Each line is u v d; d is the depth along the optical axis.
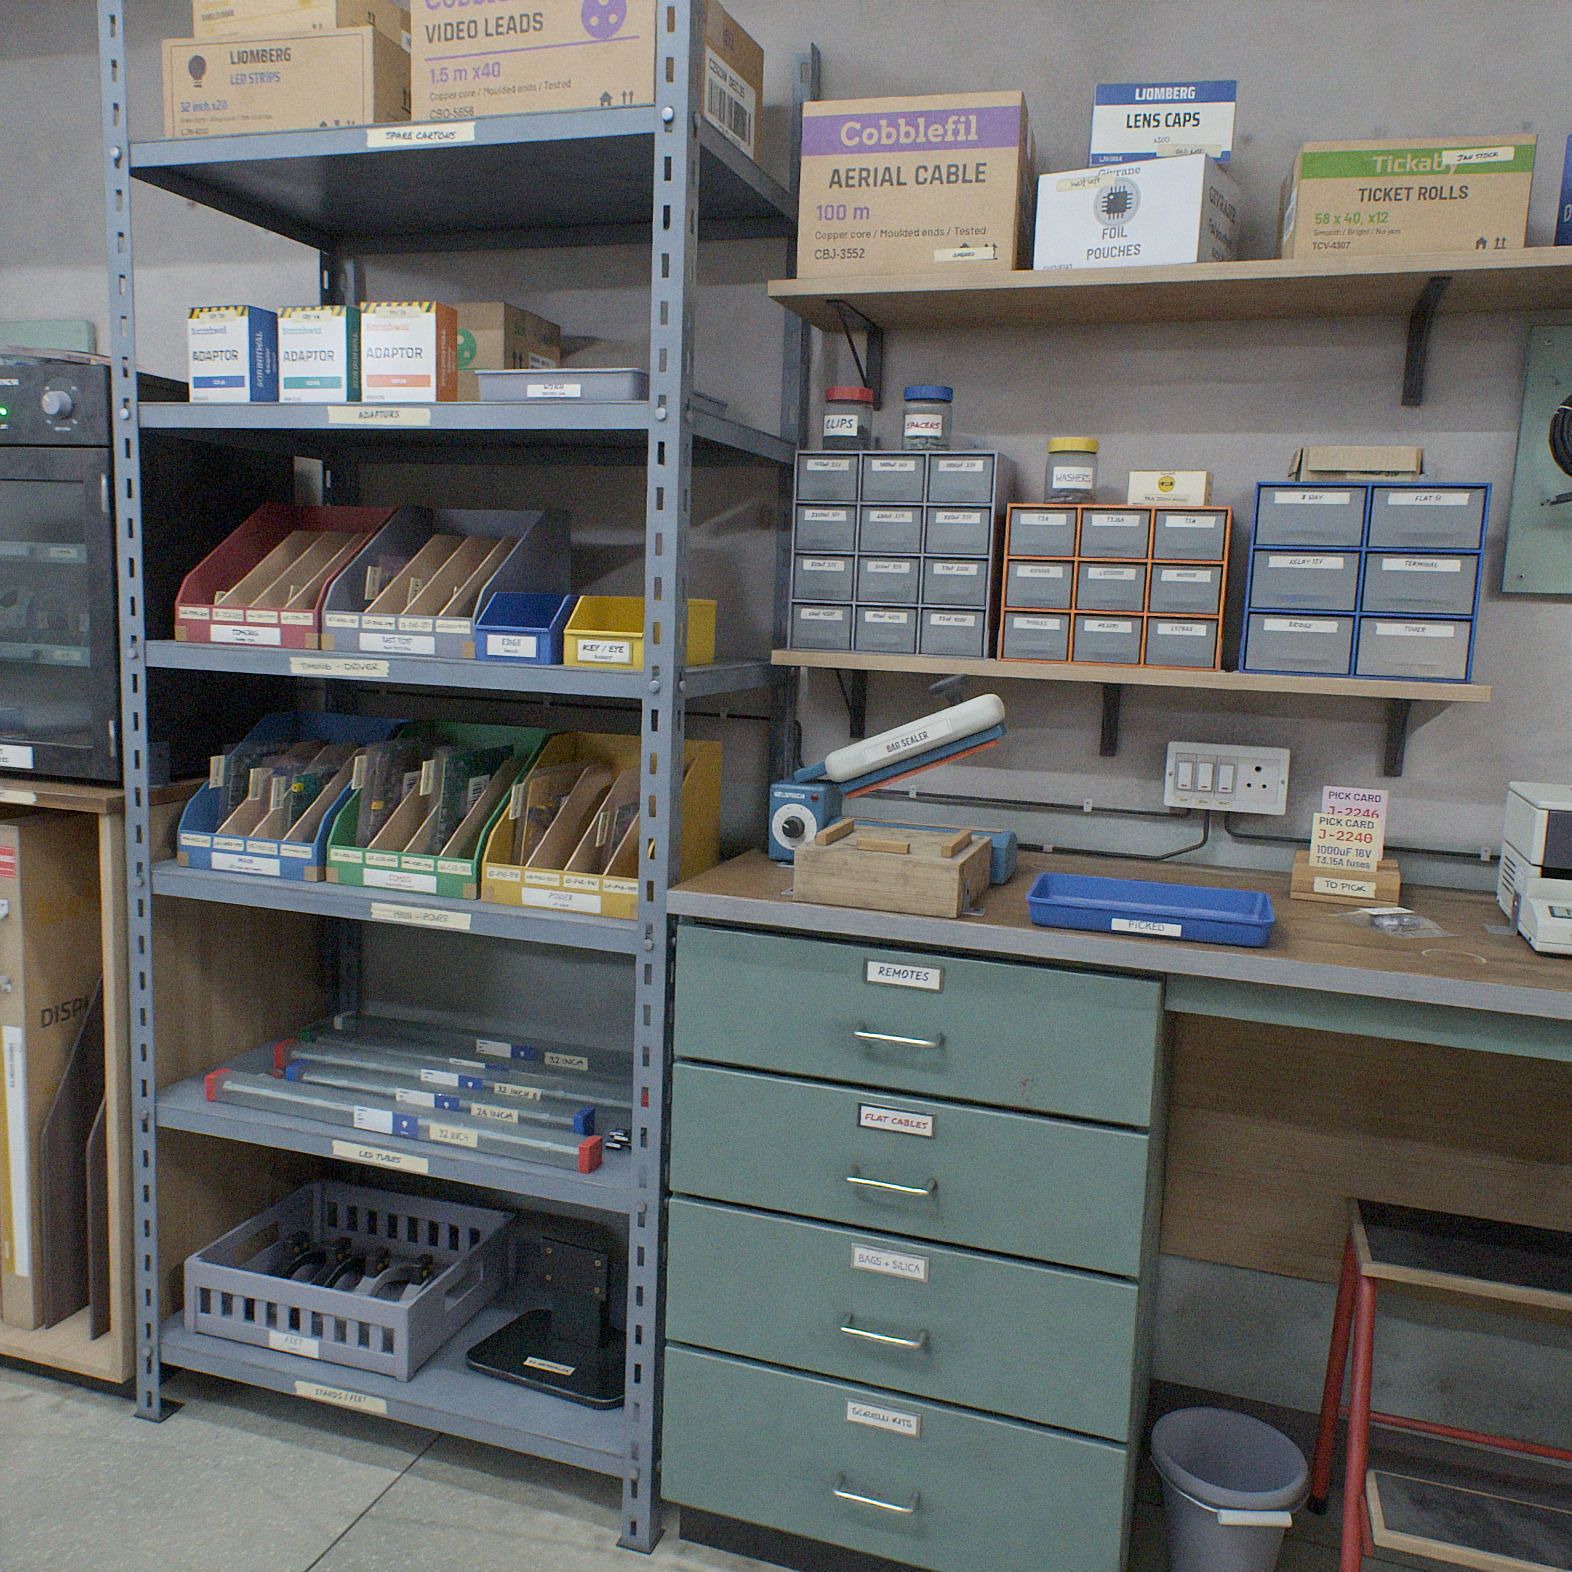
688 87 1.539
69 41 2.363
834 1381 1.658
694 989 1.649
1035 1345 1.565
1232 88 1.623
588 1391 1.880
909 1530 1.641
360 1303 1.920
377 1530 1.800
